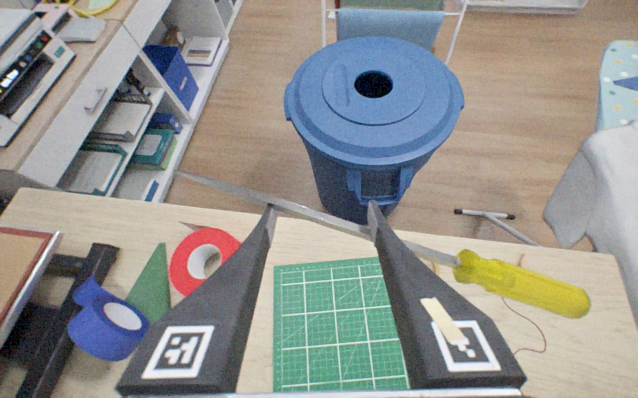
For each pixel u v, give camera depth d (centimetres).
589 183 60.7
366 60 90.8
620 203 53.6
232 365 10.0
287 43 210.5
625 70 69.1
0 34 82.2
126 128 131.7
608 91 66.5
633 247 50.1
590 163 61.1
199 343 9.8
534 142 161.7
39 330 42.0
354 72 88.7
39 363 39.9
